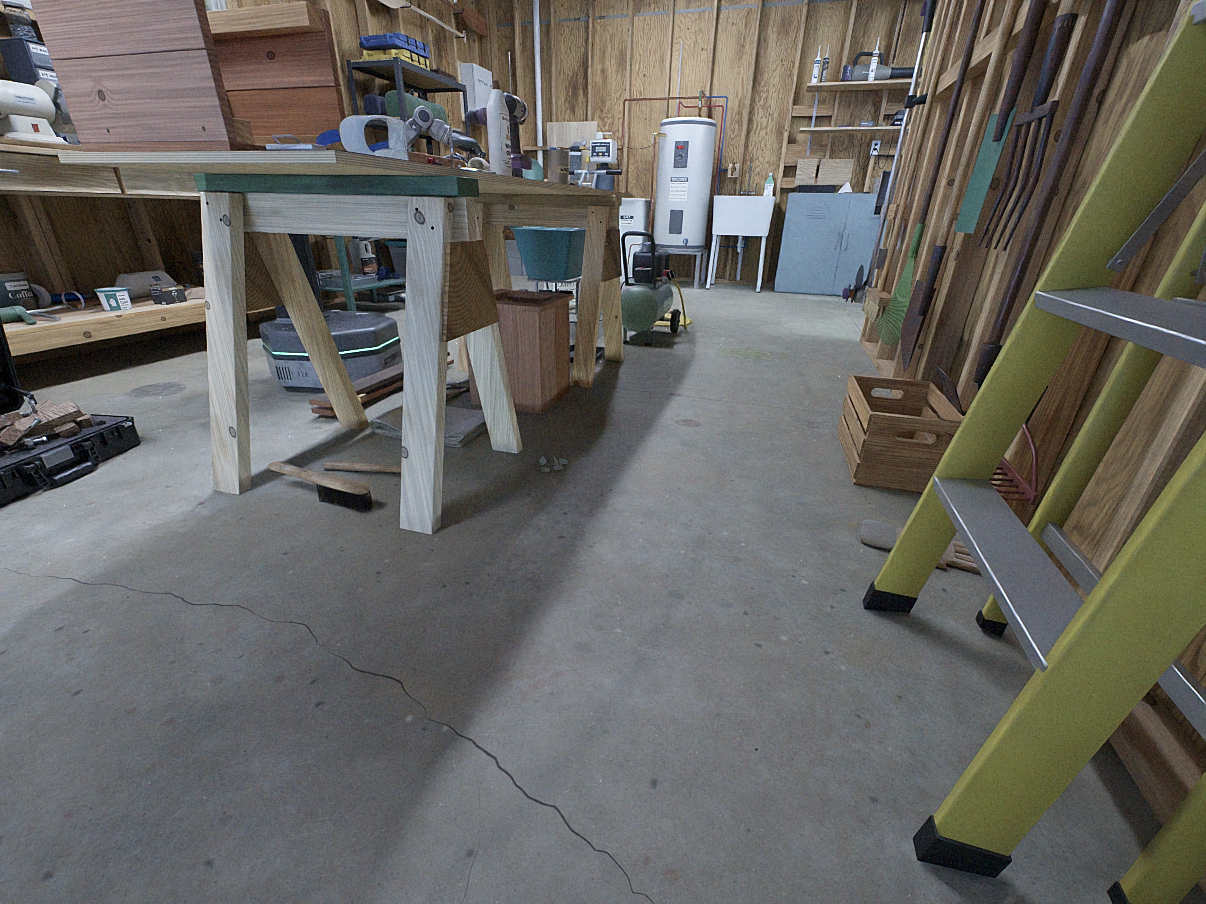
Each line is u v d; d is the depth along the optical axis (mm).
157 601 983
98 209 2589
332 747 727
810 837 637
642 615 980
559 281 2987
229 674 835
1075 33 1167
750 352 2874
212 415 1327
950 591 1065
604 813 656
